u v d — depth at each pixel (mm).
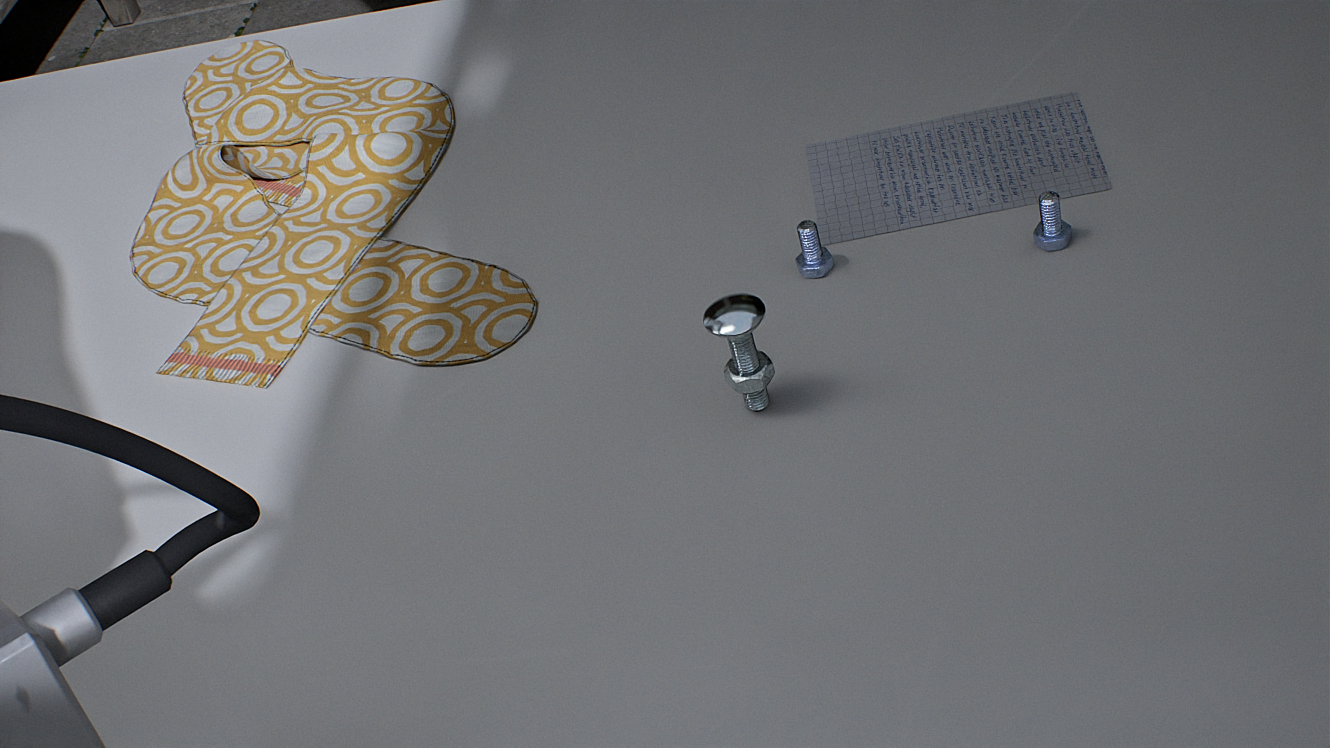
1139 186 709
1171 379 622
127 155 936
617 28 908
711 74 851
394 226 817
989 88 787
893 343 673
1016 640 553
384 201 831
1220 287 652
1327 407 594
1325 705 506
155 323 805
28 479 740
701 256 743
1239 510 570
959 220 720
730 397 672
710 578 604
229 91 957
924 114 783
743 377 646
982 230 711
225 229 847
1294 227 667
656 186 790
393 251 797
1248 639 530
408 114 888
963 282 690
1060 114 758
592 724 568
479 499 662
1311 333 622
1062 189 718
